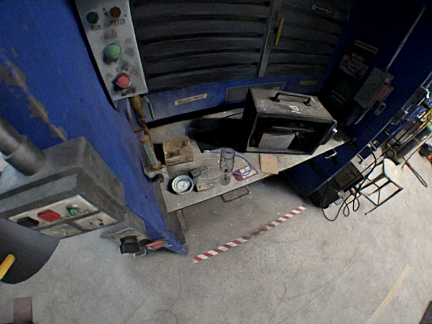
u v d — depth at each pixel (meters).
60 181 0.101
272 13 0.533
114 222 0.163
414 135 1.627
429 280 0.922
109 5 0.173
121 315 0.954
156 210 0.546
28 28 0.073
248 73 0.774
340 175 1.336
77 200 0.109
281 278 1.189
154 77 0.630
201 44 0.575
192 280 1.181
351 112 0.847
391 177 1.145
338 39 0.742
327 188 1.428
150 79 0.623
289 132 0.735
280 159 0.834
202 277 1.199
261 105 0.646
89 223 0.144
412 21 0.375
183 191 0.692
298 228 1.464
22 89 0.074
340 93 0.950
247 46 0.646
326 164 1.264
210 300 1.088
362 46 0.676
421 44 0.387
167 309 1.026
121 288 1.087
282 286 1.146
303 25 0.658
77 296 0.980
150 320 0.960
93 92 0.227
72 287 1.017
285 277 1.192
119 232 0.233
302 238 1.402
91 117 0.203
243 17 0.561
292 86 0.942
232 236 1.422
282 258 1.295
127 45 0.235
